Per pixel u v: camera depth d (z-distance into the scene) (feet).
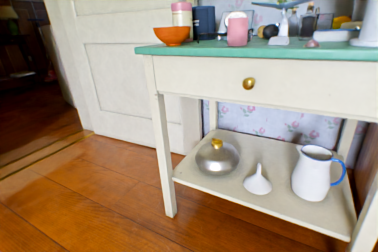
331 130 3.340
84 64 4.789
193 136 4.244
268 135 3.890
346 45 1.495
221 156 2.833
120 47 4.213
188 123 4.166
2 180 4.071
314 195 2.325
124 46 4.159
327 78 1.461
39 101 8.724
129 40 3.982
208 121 4.413
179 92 2.118
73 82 5.444
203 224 2.981
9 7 9.997
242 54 1.615
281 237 2.753
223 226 2.938
